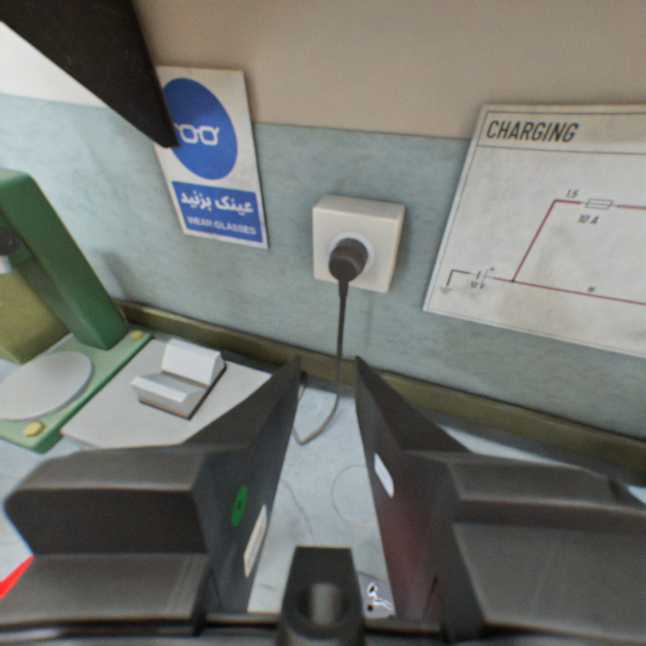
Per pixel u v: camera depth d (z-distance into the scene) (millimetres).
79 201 474
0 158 470
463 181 276
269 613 53
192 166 360
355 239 305
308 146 307
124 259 532
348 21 240
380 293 397
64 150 418
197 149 344
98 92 269
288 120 299
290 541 369
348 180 316
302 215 360
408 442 73
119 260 539
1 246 341
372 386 99
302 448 449
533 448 447
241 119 306
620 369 353
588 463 433
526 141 244
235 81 286
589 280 296
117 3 271
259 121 309
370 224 291
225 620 52
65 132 398
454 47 229
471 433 463
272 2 248
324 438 460
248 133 313
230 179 355
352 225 298
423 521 59
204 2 263
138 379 396
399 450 71
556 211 268
